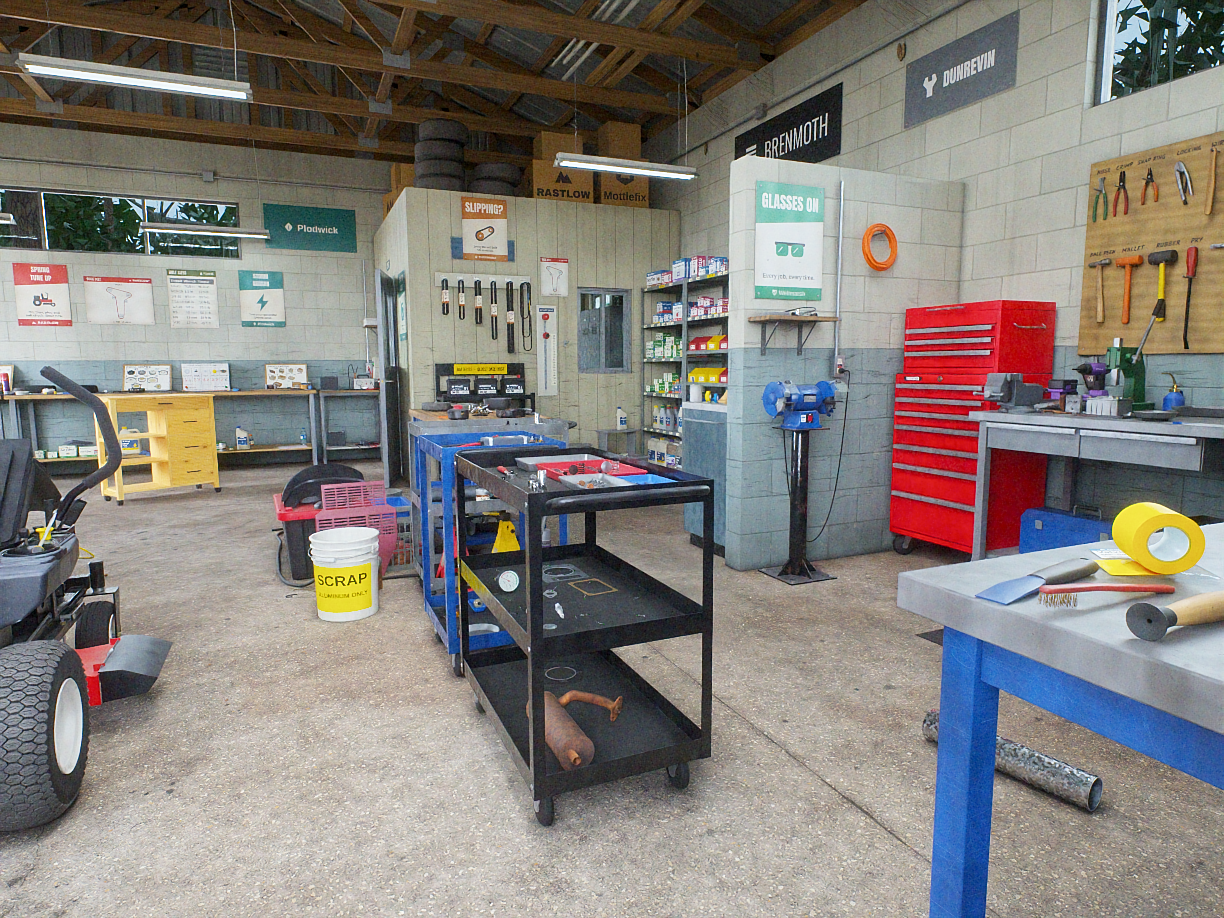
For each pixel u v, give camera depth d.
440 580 3.317
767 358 3.929
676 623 1.807
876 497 4.347
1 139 7.351
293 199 8.460
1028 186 3.986
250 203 8.290
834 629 3.126
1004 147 4.105
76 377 7.819
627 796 1.924
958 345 3.907
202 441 6.520
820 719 2.334
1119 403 3.031
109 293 7.849
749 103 6.287
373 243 8.858
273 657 2.861
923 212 4.250
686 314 6.586
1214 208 3.181
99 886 1.601
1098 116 3.626
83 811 1.873
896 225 4.181
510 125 7.782
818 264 3.988
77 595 2.615
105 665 2.267
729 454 4.042
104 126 7.806
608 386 7.373
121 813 1.863
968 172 4.328
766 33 6.048
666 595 2.062
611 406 7.410
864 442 4.263
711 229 6.958
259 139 7.934
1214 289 3.198
